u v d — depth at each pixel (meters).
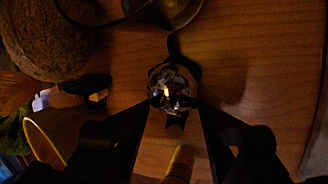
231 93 0.126
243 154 0.054
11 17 0.071
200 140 0.153
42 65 0.092
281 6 0.087
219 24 0.112
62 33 0.093
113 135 0.063
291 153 0.115
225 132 0.073
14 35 0.074
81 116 0.153
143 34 0.142
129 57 0.156
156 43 0.140
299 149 0.111
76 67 0.117
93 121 0.070
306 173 0.103
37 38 0.081
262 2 0.092
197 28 0.120
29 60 0.085
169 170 0.128
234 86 0.123
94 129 0.064
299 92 0.099
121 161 0.090
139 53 0.150
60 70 0.104
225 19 0.109
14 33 0.074
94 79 0.175
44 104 0.280
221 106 0.133
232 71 0.120
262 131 0.057
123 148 0.097
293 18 0.086
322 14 0.075
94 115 0.171
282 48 0.096
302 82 0.096
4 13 0.071
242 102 0.124
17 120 0.208
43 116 0.116
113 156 0.063
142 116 0.112
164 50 0.139
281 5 0.087
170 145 0.171
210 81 0.131
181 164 0.130
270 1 0.089
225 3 0.104
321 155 0.094
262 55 0.105
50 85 0.180
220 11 0.108
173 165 0.132
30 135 0.142
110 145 0.060
